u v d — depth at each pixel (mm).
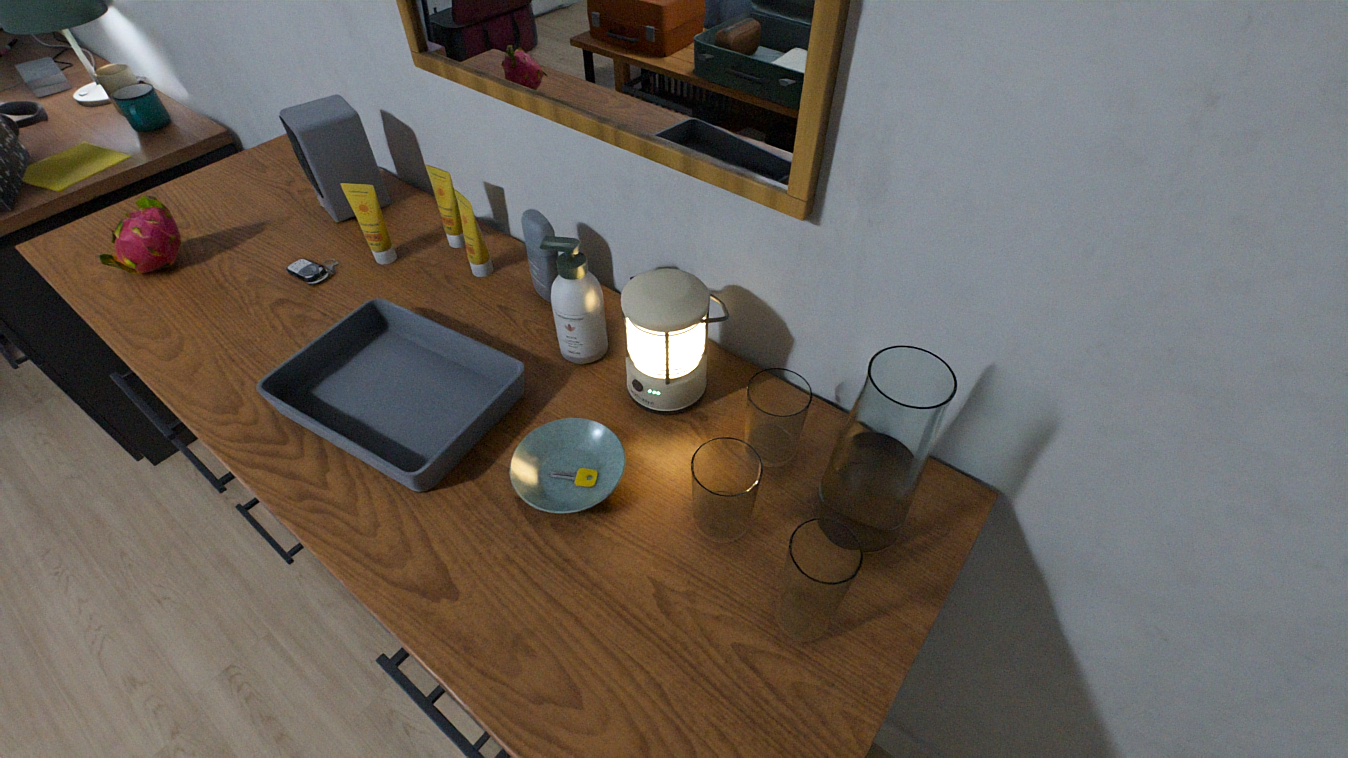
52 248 991
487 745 1313
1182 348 503
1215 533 579
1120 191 466
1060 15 426
